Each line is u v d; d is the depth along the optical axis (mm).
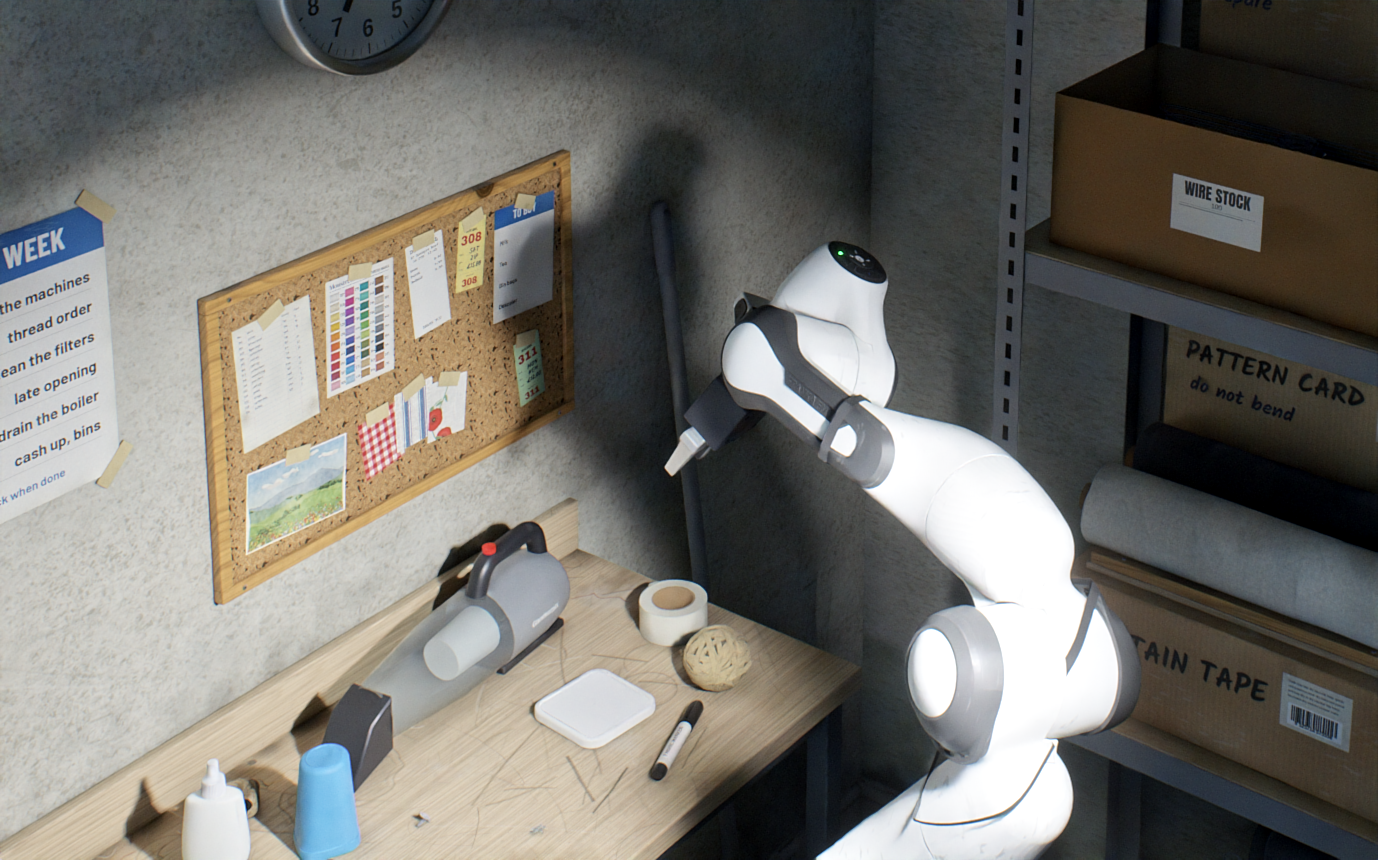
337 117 2548
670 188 3079
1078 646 1941
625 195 3001
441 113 2684
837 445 2078
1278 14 2902
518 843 2466
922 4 3367
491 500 2891
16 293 2244
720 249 3202
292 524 2597
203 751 2543
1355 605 2737
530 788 2553
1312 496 2907
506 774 2576
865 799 3801
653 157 3036
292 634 2646
